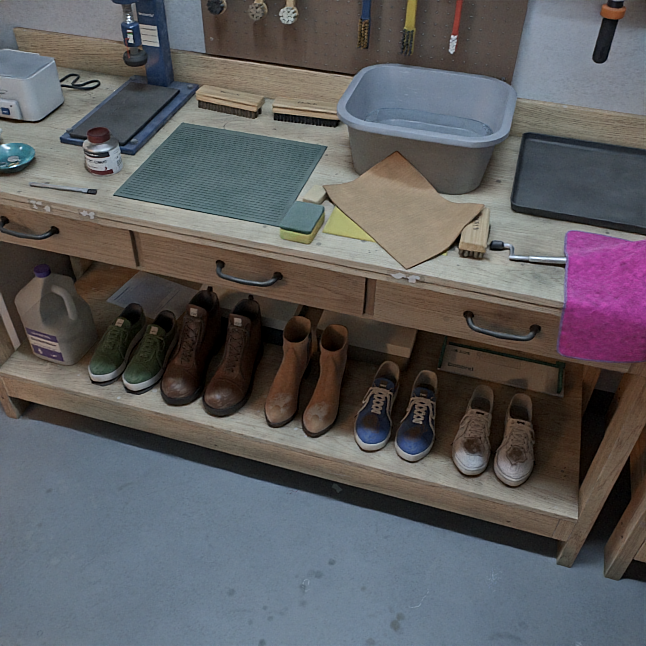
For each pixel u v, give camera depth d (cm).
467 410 190.2
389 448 184.0
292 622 171.9
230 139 165.0
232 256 144.6
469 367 205.0
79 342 202.6
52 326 194.5
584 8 148.7
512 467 174.3
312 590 178.0
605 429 216.1
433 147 141.4
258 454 190.9
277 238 136.9
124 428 214.9
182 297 226.8
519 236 138.9
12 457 206.3
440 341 214.0
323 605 175.2
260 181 151.6
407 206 145.0
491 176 155.4
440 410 193.9
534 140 166.6
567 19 151.0
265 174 153.6
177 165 155.7
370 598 176.7
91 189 147.3
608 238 138.2
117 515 192.8
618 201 148.2
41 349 201.9
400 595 177.5
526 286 127.5
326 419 186.0
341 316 206.8
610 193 150.4
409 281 131.6
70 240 155.5
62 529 189.3
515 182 150.0
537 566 183.9
